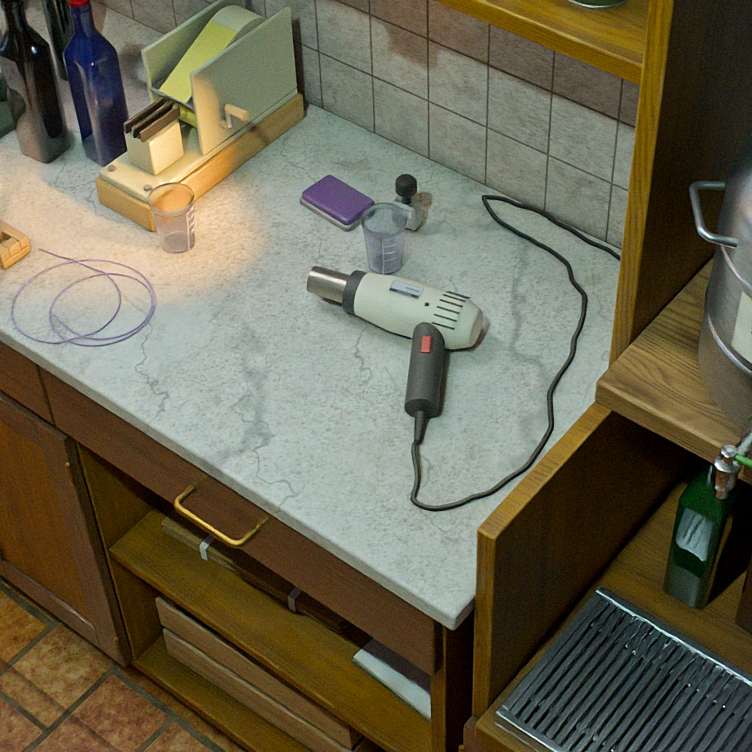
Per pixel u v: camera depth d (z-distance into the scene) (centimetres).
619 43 155.6
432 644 174.7
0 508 247.2
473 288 200.7
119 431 196.0
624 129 191.8
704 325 163.6
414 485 176.4
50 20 228.0
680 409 163.2
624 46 155.2
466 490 176.7
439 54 205.5
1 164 221.8
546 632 185.5
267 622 221.5
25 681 265.2
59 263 206.3
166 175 209.9
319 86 226.5
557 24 158.3
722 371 159.5
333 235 208.9
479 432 183.0
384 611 177.4
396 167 219.0
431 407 182.8
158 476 196.5
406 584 167.6
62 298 201.4
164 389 189.3
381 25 209.6
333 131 225.3
